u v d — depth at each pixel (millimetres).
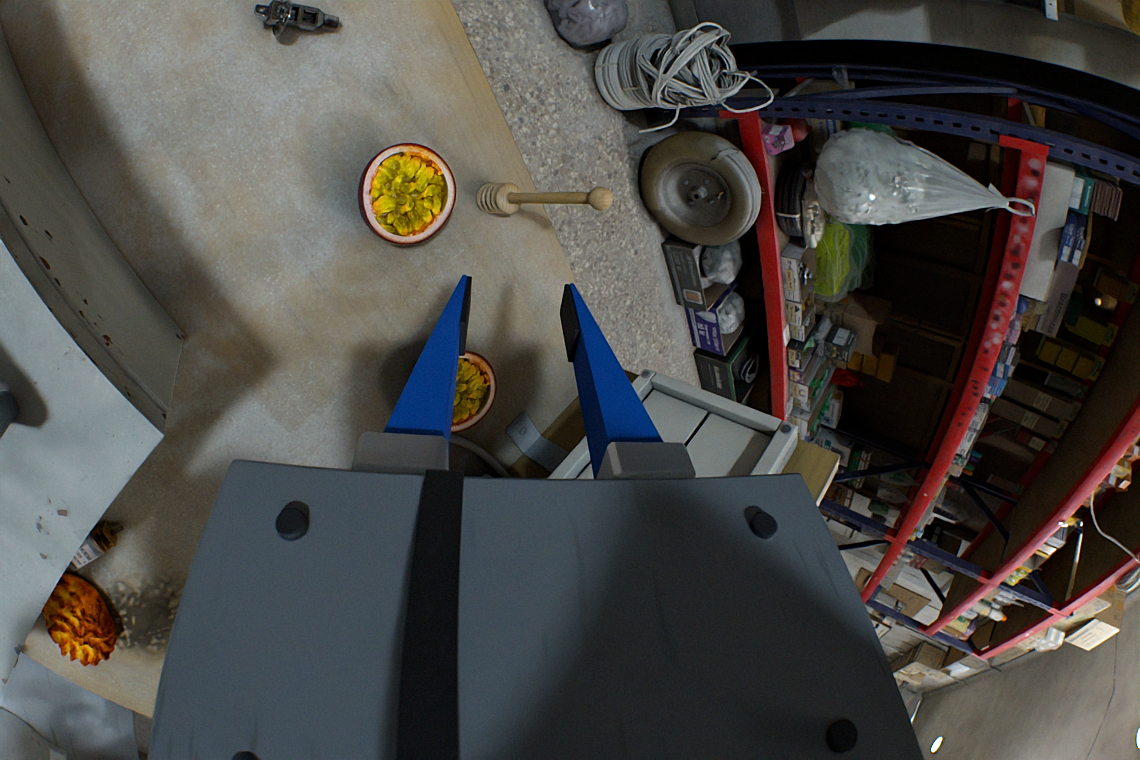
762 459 277
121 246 143
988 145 1160
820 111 982
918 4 754
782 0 1034
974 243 1479
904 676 4423
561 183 1252
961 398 1218
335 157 211
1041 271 775
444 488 79
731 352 1977
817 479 276
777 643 66
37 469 64
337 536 68
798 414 2065
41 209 72
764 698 58
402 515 75
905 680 4537
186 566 202
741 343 1992
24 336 57
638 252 1581
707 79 947
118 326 102
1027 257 778
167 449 185
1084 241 599
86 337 77
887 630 4376
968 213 1308
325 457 261
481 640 61
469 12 873
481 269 304
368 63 202
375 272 252
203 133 156
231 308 197
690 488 91
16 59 58
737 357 2064
